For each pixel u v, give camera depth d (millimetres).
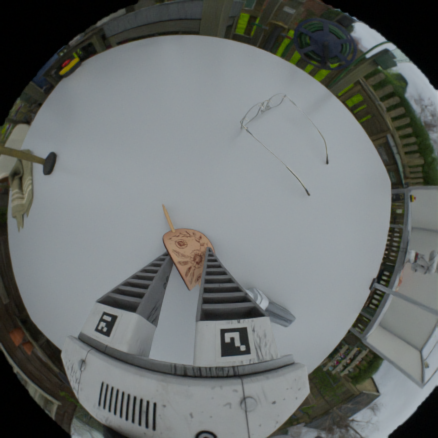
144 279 78
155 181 119
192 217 135
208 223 140
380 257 295
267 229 156
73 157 75
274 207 153
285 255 168
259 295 143
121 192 112
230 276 82
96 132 80
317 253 183
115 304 58
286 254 168
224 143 127
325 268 196
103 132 84
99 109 67
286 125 136
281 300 183
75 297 107
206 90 104
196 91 102
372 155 202
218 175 133
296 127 140
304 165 153
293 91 124
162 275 83
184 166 123
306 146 148
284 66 105
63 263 96
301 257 176
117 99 73
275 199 151
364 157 189
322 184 165
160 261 92
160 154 114
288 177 150
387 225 282
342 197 180
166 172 120
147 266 84
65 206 87
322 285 203
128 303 56
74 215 95
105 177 102
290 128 138
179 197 129
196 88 100
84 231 104
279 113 130
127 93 74
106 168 100
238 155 133
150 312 59
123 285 64
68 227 94
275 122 133
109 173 102
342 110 153
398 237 1152
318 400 970
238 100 116
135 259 128
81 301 112
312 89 128
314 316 220
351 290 250
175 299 147
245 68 100
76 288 107
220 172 133
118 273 125
